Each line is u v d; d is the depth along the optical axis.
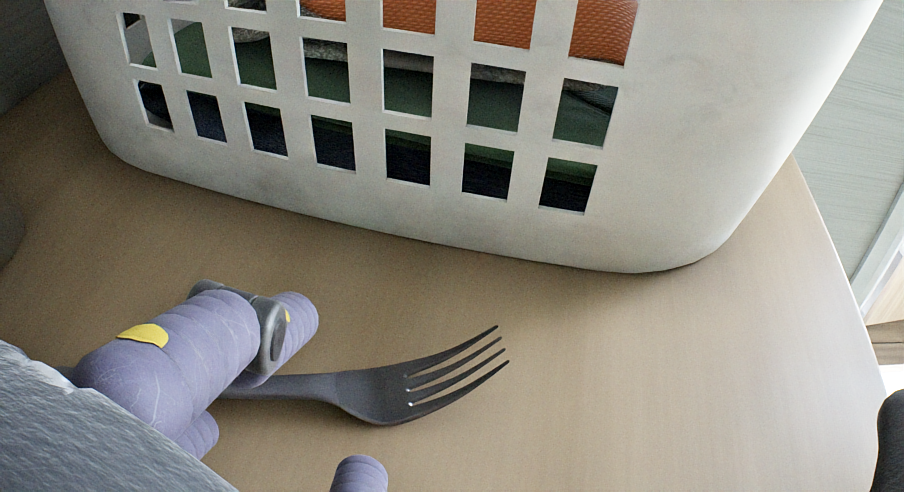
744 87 0.208
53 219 0.245
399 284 0.260
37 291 0.202
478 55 0.216
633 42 0.203
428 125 0.239
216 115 0.318
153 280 0.231
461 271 0.272
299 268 0.258
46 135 0.306
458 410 0.204
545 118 0.228
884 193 0.757
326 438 0.183
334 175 0.266
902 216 0.754
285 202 0.285
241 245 0.264
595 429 0.201
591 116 0.320
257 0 0.317
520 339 0.240
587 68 0.212
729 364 0.233
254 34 0.315
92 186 0.276
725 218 0.265
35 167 0.277
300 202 0.282
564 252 0.274
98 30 0.237
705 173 0.235
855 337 0.245
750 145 0.228
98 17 0.232
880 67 0.670
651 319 0.256
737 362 0.234
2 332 0.174
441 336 0.236
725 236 0.287
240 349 0.074
